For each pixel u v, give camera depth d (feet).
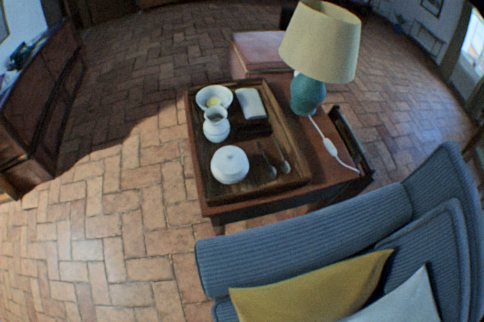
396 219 1.871
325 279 1.380
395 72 6.707
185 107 2.497
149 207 3.785
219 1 9.238
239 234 1.874
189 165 4.233
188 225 3.662
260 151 2.185
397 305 0.976
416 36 9.118
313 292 1.323
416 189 1.926
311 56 1.584
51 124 3.935
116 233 3.497
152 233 3.551
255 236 1.829
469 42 4.258
